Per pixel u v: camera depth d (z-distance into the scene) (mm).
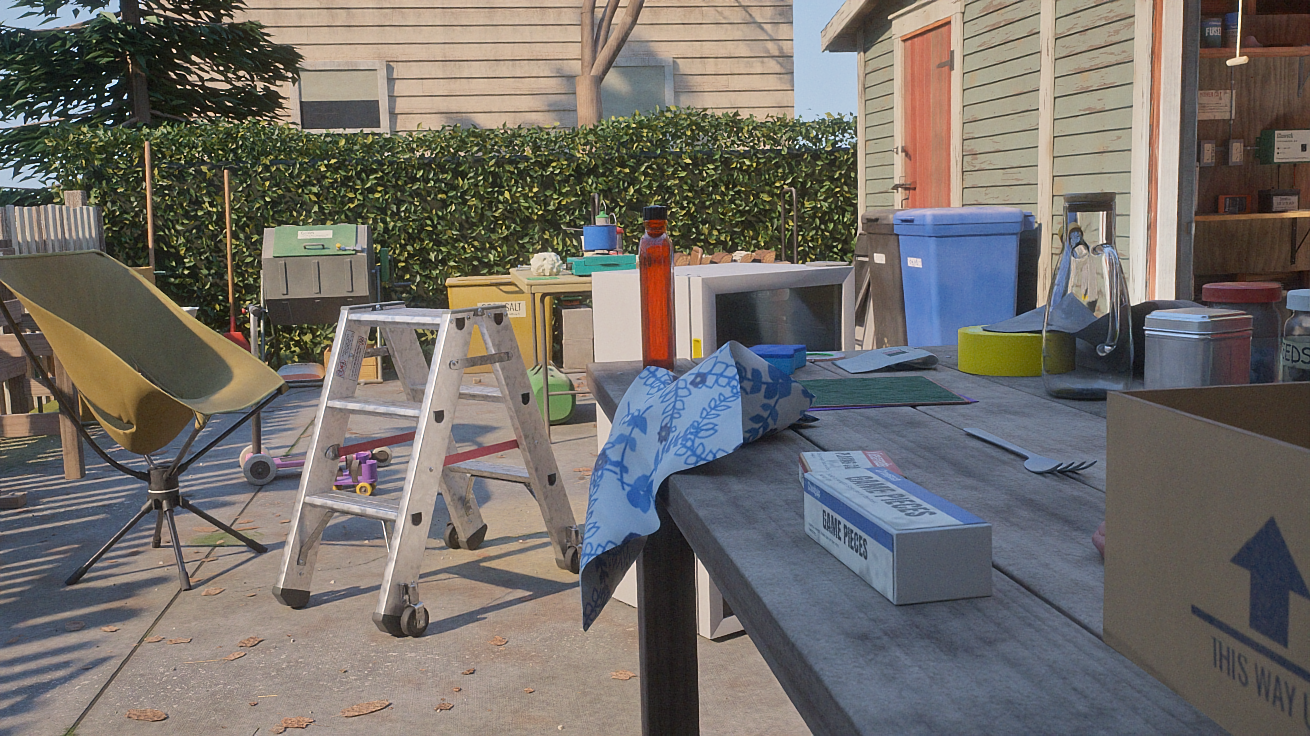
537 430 3302
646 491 1022
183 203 7856
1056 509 824
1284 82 5655
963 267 5612
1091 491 871
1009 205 6105
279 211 8047
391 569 2920
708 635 2821
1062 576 679
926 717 500
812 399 1078
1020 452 984
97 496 4567
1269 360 1245
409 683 2650
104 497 4546
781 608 639
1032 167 5835
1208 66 5590
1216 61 5592
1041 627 600
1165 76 4764
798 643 590
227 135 7859
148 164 7686
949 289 5620
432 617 3077
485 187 8206
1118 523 558
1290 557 432
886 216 6065
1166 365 1109
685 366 1619
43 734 2449
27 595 3372
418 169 8146
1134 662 550
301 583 3182
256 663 2799
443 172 8173
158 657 2858
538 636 2916
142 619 3136
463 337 3062
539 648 2836
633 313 2935
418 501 2970
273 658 2827
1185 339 1089
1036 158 5777
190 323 3807
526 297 7687
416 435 2984
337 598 3255
